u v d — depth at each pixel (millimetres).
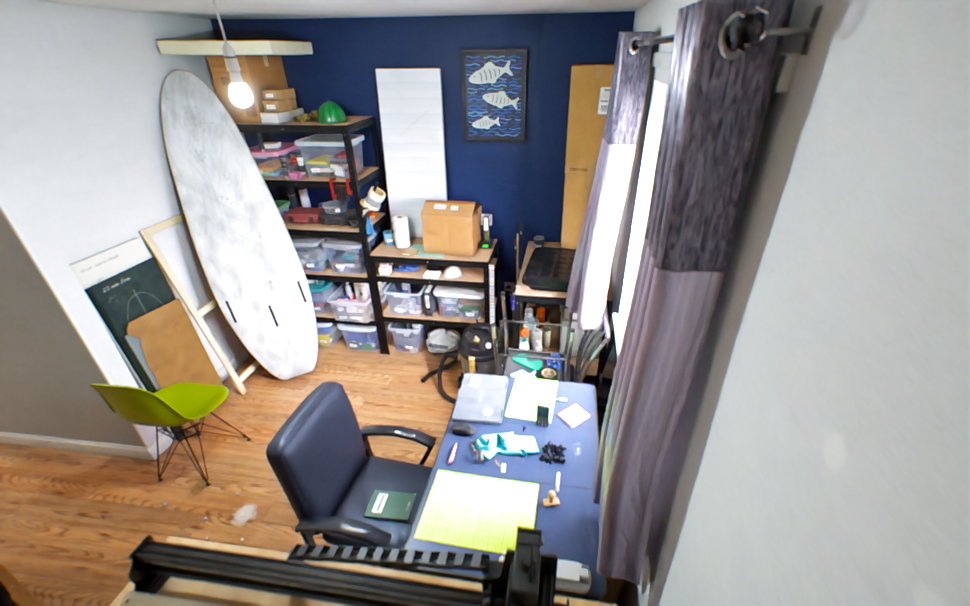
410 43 2992
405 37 2978
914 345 423
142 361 2649
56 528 2398
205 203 2859
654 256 916
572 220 3102
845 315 525
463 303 3441
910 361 427
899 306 445
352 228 3254
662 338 935
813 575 554
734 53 684
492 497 1683
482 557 998
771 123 755
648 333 939
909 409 424
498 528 1573
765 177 763
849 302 520
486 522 1594
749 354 776
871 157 502
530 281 2754
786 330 657
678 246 834
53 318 2286
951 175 399
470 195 3467
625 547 1274
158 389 2752
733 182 778
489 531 1564
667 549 1195
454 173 3398
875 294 479
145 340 2659
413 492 1950
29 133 2140
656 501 1350
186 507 2489
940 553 384
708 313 898
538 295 2716
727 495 827
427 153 3272
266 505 2493
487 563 990
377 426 2111
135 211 2664
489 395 2155
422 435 2061
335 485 1877
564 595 1420
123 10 2533
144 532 2365
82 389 2550
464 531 1564
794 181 665
